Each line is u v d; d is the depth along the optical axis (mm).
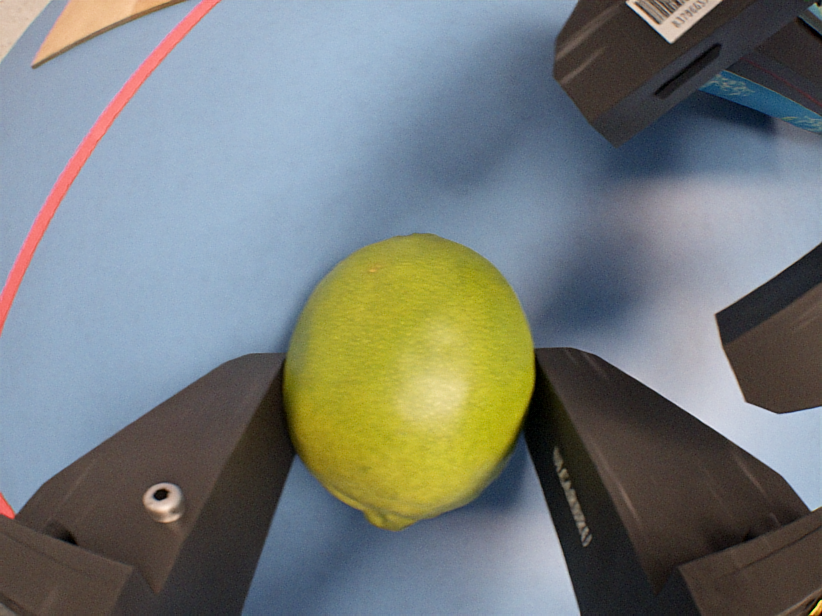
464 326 81
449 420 76
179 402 82
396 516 90
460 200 143
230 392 86
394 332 79
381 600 118
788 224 132
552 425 85
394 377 76
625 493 54
